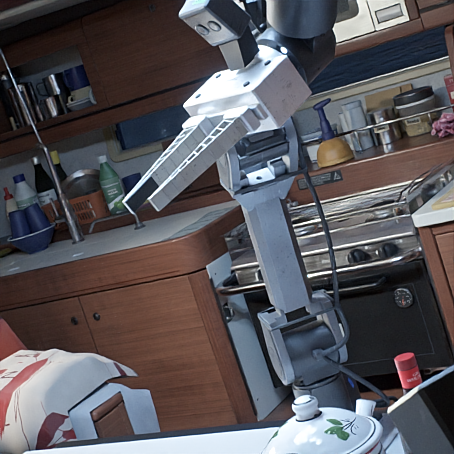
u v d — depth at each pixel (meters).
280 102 0.884
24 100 3.918
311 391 1.342
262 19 0.971
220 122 0.924
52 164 3.620
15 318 3.325
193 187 3.754
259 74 0.888
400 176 3.167
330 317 1.337
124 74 3.668
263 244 1.304
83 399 2.222
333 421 0.941
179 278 2.989
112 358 3.187
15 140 3.974
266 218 1.296
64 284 3.184
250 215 1.298
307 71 0.933
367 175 3.216
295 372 1.335
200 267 2.965
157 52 3.582
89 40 3.695
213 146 0.869
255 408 3.006
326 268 2.722
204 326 2.997
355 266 2.670
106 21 3.641
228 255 3.049
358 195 3.136
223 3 0.896
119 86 3.691
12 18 3.482
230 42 0.919
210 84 0.956
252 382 3.028
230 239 2.983
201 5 0.891
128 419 2.236
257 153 1.217
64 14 3.788
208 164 0.869
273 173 1.284
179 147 0.915
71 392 2.183
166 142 3.781
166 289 3.021
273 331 1.323
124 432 2.218
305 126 3.694
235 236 2.979
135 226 3.597
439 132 3.140
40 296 3.242
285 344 1.336
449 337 2.661
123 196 3.733
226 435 1.558
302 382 1.347
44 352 2.308
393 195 2.902
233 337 2.993
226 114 0.892
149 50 3.594
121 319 3.129
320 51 0.939
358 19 3.223
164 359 3.096
